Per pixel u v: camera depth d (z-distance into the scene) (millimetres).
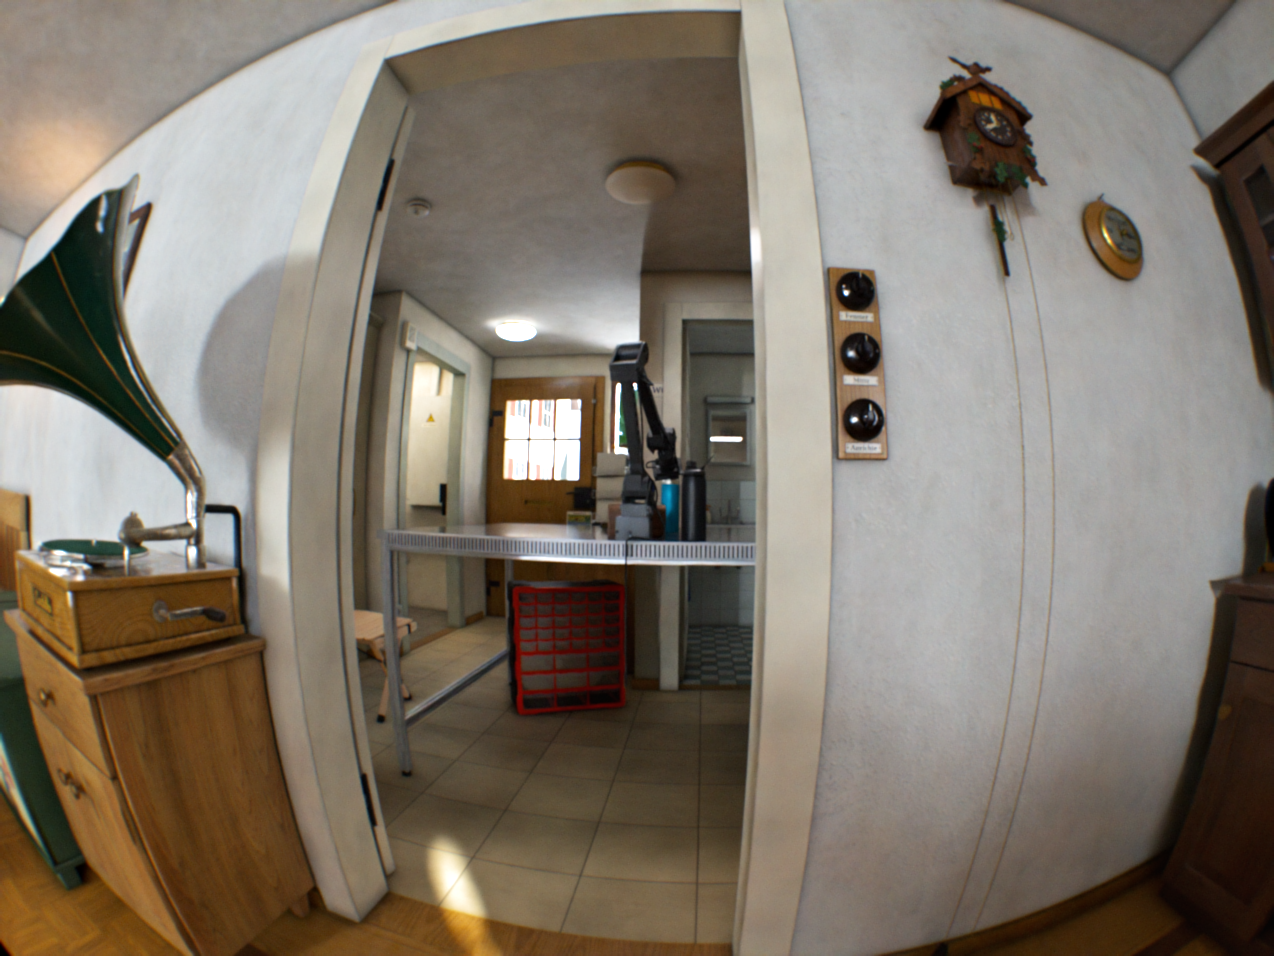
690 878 1141
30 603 385
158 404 607
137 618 509
